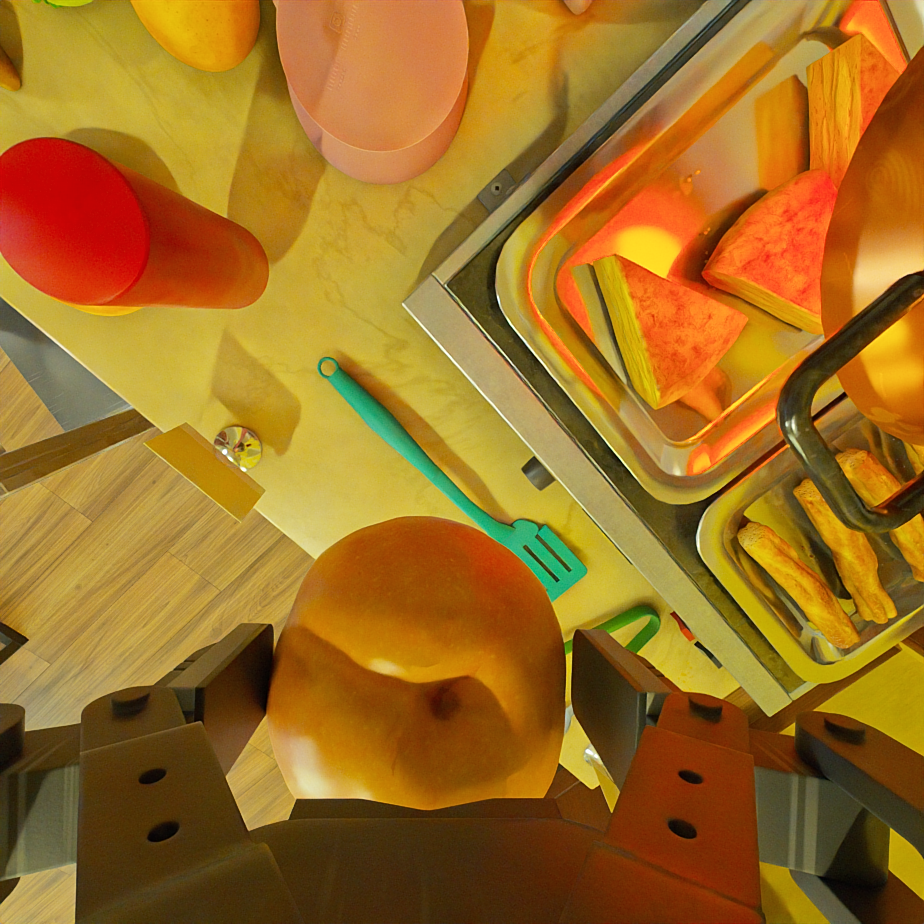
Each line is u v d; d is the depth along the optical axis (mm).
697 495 373
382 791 88
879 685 1610
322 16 276
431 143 321
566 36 334
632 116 286
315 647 101
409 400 408
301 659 101
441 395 409
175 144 335
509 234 320
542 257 312
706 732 70
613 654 102
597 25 334
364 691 93
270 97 331
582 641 115
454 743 97
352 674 95
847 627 416
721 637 448
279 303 375
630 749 87
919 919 63
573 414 364
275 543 1390
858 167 161
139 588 1400
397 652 93
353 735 90
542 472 389
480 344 342
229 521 1356
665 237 328
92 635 1437
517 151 355
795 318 336
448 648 96
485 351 344
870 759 65
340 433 412
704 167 315
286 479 421
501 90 341
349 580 103
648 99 301
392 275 375
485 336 344
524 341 324
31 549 1334
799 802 69
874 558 394
